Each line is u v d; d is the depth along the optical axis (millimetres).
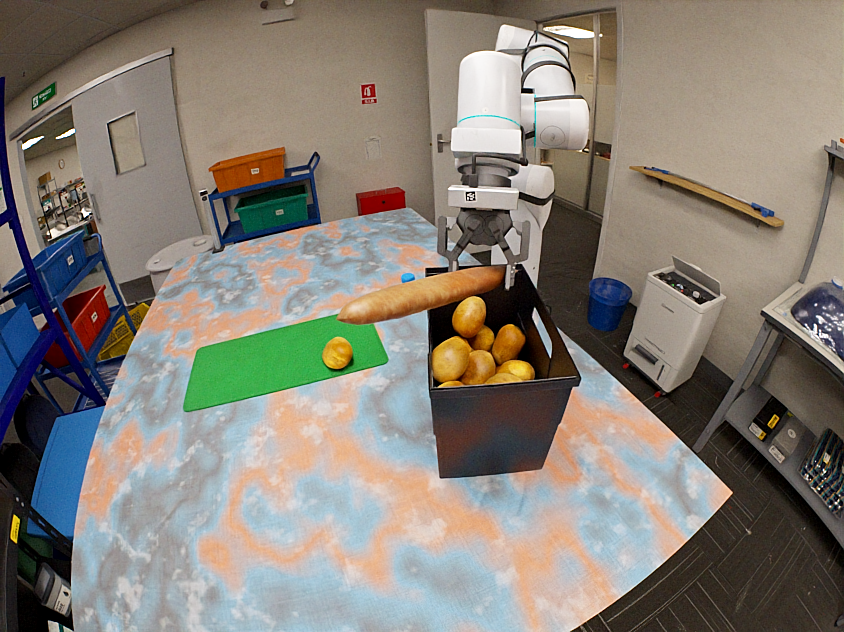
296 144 2734
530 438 524
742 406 1257
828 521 603
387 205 3113
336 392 770
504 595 399
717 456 1265
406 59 2676
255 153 2565
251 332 973
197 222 2658
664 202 1804
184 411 702
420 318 1006
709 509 449
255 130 2532
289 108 2551
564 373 494
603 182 3759
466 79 466
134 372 810
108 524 416
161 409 701
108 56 1568
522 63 672
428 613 382
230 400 736
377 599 400
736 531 926
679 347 1432
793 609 470
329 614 374
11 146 1314
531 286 654
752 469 1146
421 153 3196
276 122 2570
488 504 535
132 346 917
